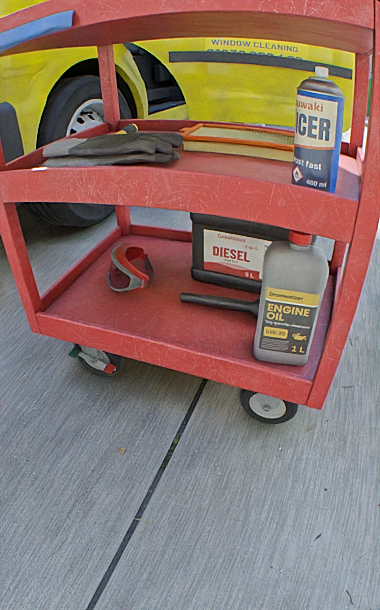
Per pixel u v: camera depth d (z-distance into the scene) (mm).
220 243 773
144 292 851
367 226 388
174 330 756
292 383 624
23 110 891
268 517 669
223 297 774
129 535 668
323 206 398
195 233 781
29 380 944
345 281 455
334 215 400
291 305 583
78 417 856
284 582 579
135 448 793
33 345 1034
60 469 766
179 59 1146
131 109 1490
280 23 304
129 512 696
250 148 588
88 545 653
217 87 1251
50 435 825
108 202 518
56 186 527
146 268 912
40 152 645
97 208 1460
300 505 679
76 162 562
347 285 458
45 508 706
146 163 574
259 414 801
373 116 289
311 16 230
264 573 596
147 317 789
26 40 341
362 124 579
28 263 710
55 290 850
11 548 647
